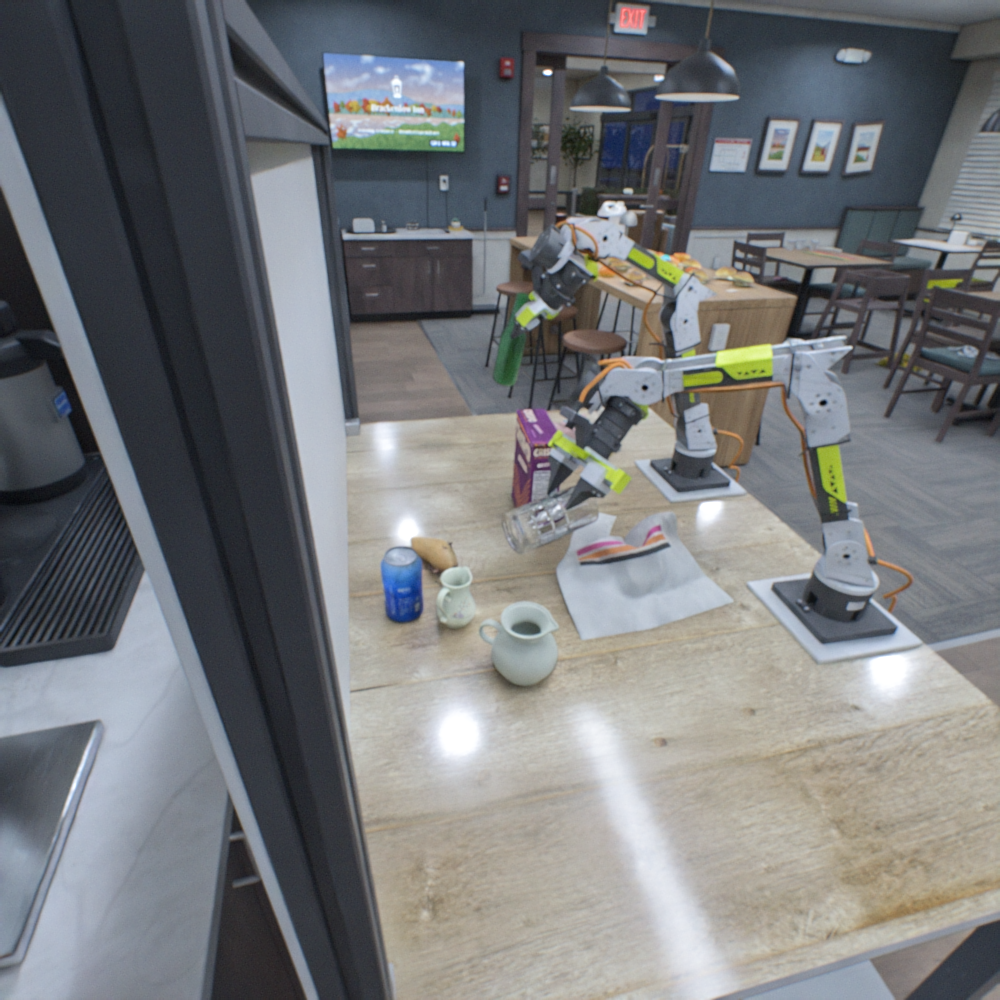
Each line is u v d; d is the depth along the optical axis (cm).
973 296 324.3
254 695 21.4
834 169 654.9
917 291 710.7
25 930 51.0
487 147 551.1
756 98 593.2
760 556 114.1
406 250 534.7
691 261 323.5
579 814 68.7
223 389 15.4
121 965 51.0
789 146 625.3
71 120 11.9
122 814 62.4
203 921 54.1
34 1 10.9
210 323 14.5
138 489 16.3
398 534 117.4
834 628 93.5
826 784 72.8
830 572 92.5
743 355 83.9
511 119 544.5
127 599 88.7
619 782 72.4
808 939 58.3
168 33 11.5
